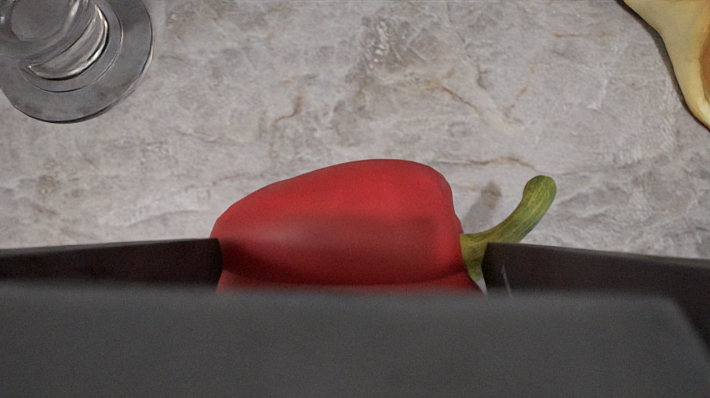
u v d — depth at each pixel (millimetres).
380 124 197
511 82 206
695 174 205
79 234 180
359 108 198
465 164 197
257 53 199
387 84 201
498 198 196
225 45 199
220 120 193
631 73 211
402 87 201
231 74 197
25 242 178
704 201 203
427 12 209
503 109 203
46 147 185
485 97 203
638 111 208
